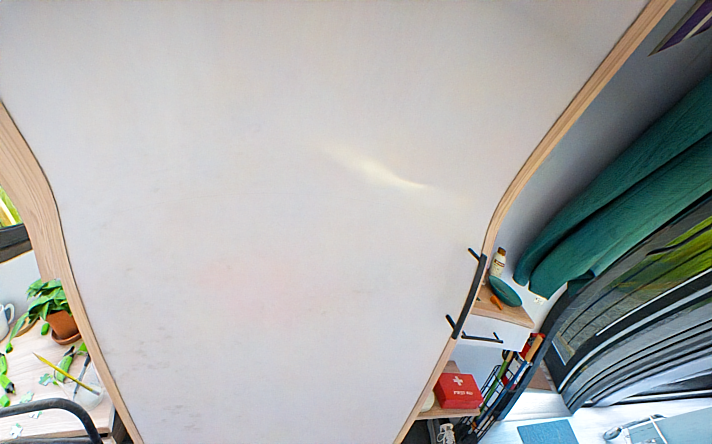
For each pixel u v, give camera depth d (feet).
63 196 0.741
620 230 1.762
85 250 0.990
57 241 0.896
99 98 0.583
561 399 5.549
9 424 2.031
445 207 0.908
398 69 0.598
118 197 0.830
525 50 0.629
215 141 0.702
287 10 0.534
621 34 0.662
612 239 1.787
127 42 0.541
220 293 1.278
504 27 0.603
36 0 0.526
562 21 0.623
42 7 0.529
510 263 2.559
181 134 0.660
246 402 1.882
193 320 1.376
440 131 0.684
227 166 0.809
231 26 0.536
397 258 1.175
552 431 5.051
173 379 1.663
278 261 1.179
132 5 0.522
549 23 0.619
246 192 0.917
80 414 1.732
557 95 0.688
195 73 0.566
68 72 0.563
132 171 0.744
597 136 1.805
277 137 0.706
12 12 0.535
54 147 0.635
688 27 1.384
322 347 1.586
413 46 0.584
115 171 0.723
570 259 1.934
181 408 1.862
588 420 5.293
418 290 1.315
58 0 0.524
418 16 0.566
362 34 0.562
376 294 1.336
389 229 1.056
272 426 2.104
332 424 2.154
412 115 0.653
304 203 0.969
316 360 1.658
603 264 1.941
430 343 1.602
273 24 0.540
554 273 2.049
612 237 1.784
